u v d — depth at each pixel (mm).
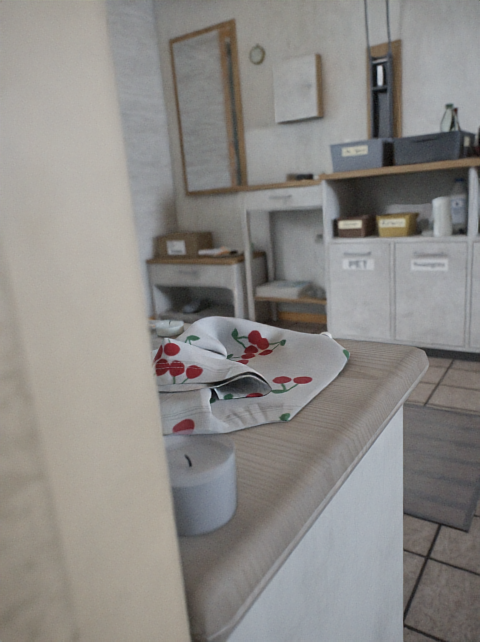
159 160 3379
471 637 923
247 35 2910
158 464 189
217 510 260
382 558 508
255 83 2958
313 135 2837
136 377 176
